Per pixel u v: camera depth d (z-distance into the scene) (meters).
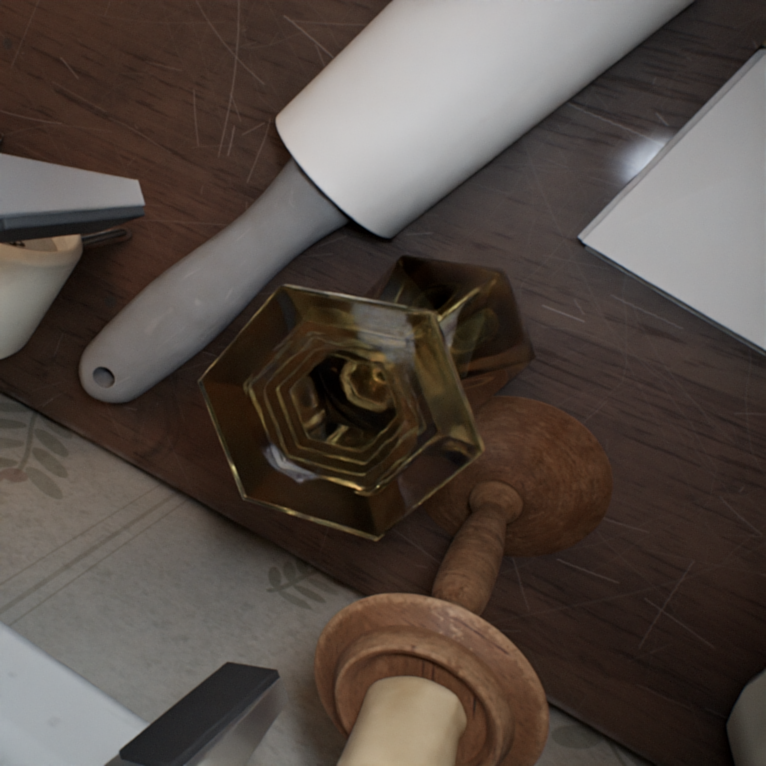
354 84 0.213
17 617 0.252
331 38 0.261
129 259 0.311
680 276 0.224
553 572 0.269
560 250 0.246
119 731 0.178
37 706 0.176
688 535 0.250
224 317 0.265
